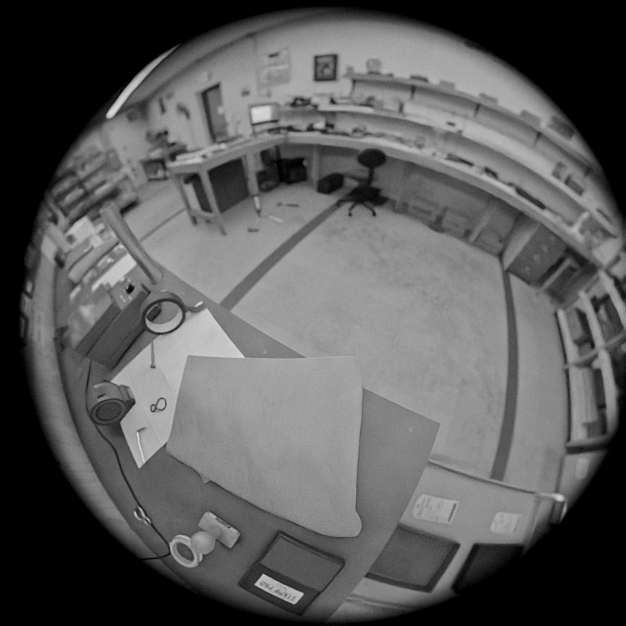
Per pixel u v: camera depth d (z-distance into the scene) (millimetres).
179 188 1737
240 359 332
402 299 1589
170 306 392
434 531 260
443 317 1504
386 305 1548
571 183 963
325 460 248
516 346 1356
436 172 2087
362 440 269
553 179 1061
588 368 902
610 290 755
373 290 1629
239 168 2112
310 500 207
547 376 1173
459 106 1263
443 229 2255
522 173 1408
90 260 468
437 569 192
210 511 185
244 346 349
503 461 849
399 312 1515
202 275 1684
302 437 267
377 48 1041
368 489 225
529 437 908
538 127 812
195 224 2214
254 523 185
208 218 1946
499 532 217
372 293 1611
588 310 1030
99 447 191
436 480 335
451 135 1601
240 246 1924
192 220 2163
